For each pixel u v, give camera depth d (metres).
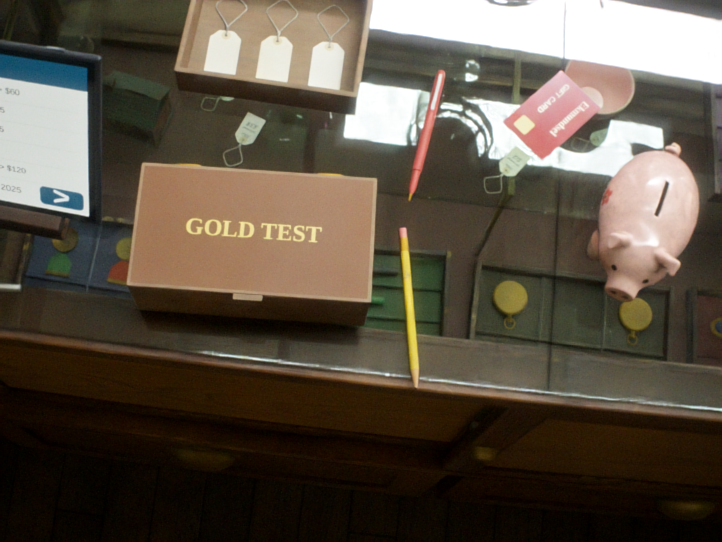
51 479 1.827
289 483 1.848
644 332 1.489
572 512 1.854
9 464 1.831
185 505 1.826
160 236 0.881
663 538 1.846
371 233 0.890
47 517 1.806
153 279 0.869
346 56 1.019
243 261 0.877
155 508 1.822
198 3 1.008
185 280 0.870
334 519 1.832
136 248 0.876
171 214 0.887
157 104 1.471
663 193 0.965
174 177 0.897
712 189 1.265
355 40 1.025
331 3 1.037
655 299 1.505
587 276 1.491
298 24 1.028
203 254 0.878
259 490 1.841
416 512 1.843
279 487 1.845
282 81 0.970
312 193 0.899
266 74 1.008
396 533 1.830
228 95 1.001
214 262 0.876
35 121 0.873
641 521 1.854
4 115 0.873
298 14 1.031
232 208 0.891
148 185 0.894
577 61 1.283
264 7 1.032
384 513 1.839
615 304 1.500
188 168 0.900
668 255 0.878
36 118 0.871
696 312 1.483
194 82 0.985
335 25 1.030
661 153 0.926
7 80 0.850
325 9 1.033
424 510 1.844
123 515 1.815
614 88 1.300
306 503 1.838
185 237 0.881
